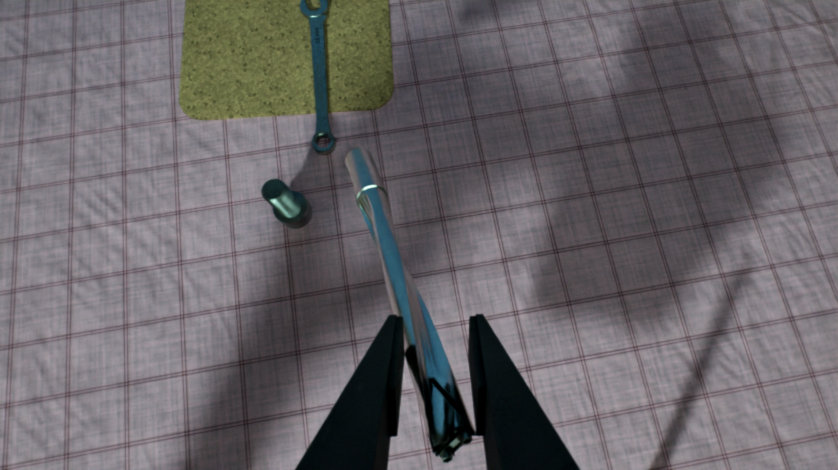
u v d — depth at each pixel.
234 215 0.418
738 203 0.428
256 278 0.404
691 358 0.392
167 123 0.440
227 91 0.447
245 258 0.408
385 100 0.447
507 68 0.461
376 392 0.108
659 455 0.373
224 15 0.469
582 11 0.479
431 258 0.411
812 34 0.476
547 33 0.472
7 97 0.445
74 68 0.454
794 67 0.466
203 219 0.417
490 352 0.123
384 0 0.476
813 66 0.466
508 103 0.451
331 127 0.442
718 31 0.475
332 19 0.469
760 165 0.438
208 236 0.413
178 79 0.452
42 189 0.422
